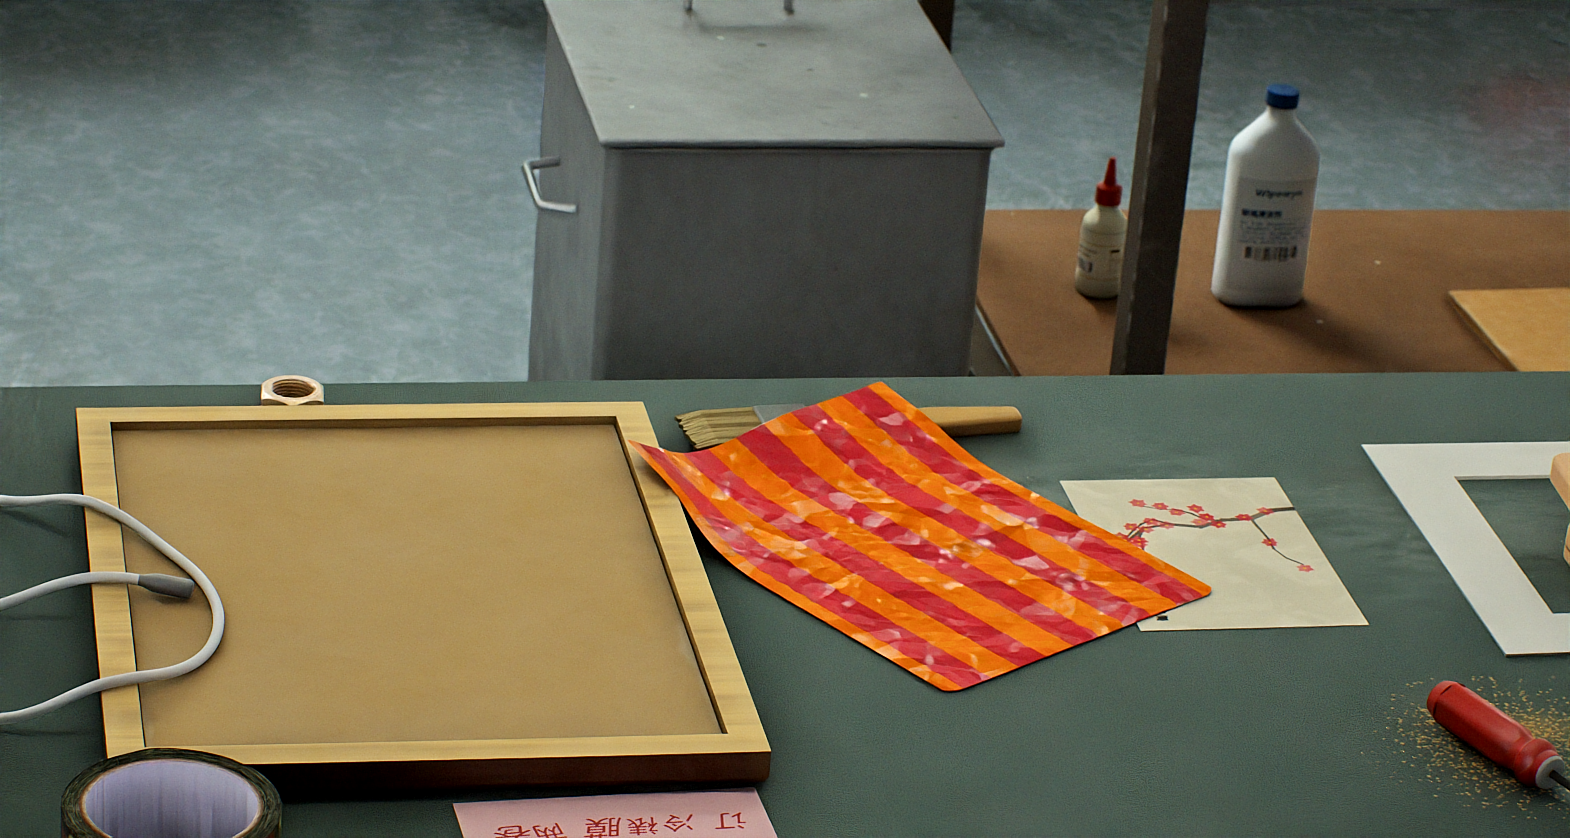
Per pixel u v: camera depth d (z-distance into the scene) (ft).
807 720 6.914
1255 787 6.821
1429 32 18.766
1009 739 6.906
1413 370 14.232
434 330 15.034
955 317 12.952
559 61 13.405
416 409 7.716
